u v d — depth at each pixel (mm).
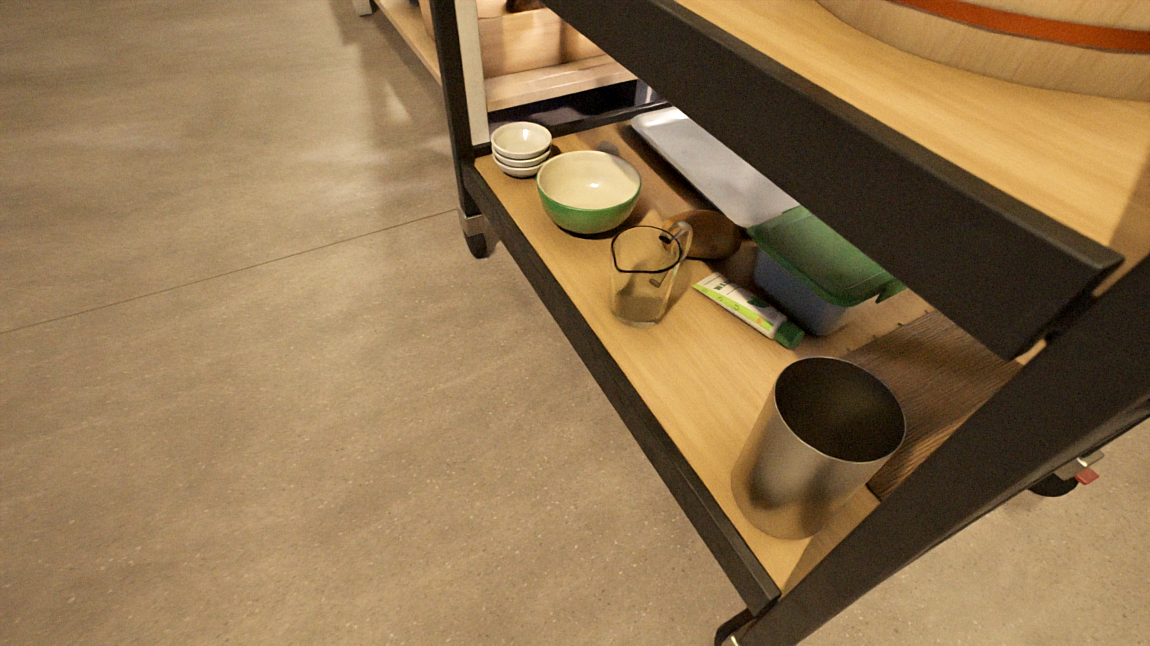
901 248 213
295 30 1485
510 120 1203
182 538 606
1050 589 592
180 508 627
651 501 644
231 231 942
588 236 687
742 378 549
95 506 628
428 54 1063
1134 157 224
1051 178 215
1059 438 184
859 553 292
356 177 1053
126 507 628
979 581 595
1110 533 634
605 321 595
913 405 530
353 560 593
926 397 538
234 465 662
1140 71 246
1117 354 162
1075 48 248
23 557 593
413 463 669
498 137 757
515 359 775
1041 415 186
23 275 862
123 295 840
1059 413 181
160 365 756
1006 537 626
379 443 685
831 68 276
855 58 283
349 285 864
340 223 962
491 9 1145
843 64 279
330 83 1296
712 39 264
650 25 301
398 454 676
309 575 583
